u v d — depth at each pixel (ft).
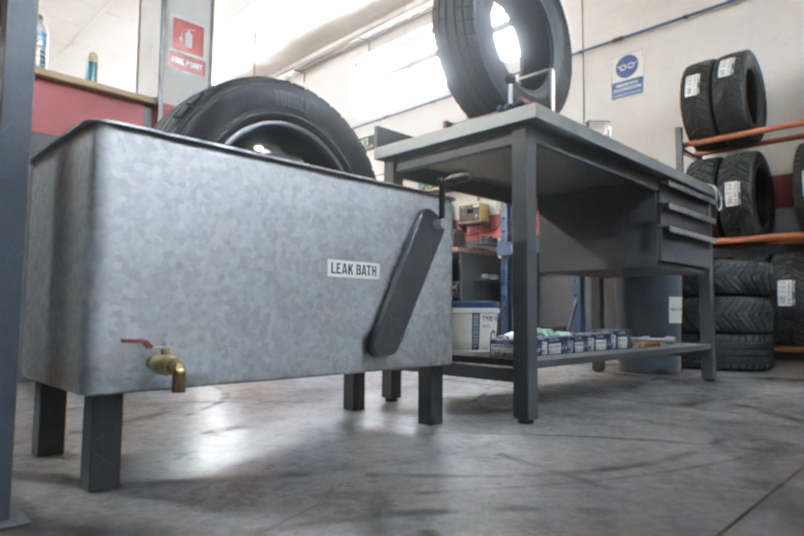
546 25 7.090
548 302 17.681
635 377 9.186
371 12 23.544
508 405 6.278
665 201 7.673
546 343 6.127
